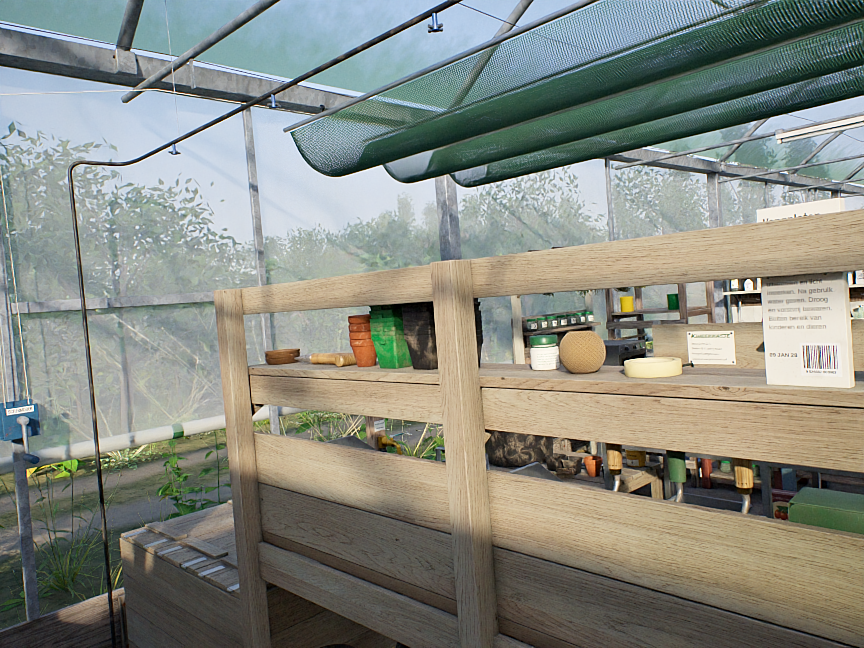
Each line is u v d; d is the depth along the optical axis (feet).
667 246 3.604
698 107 8.184
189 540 8.682
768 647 3.413
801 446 3.222
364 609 5.668
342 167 10.248
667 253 3.608
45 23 9.061
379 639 8.190
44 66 9.274
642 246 3.705
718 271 3.426
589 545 4.110
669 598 3.767
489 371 4.854
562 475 12.144
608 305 17.959
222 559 7.923
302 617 7.464
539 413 4.295
